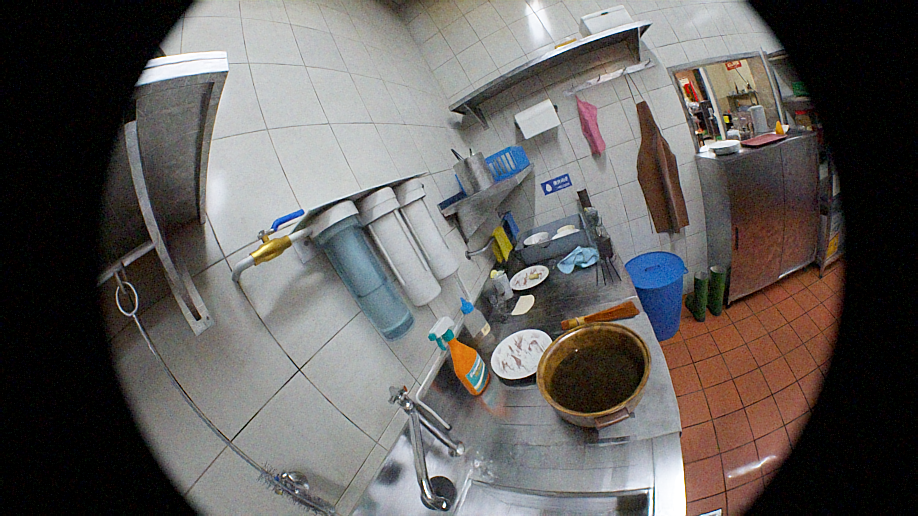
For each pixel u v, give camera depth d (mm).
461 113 1331
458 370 614
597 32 741
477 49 1173
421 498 364
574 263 1019
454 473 418
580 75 1062
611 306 695
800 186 447
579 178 1357
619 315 612
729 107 2685
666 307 1081
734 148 666
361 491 319
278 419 269
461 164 843
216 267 258
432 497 247
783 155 470
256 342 291
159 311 147
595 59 978
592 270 941
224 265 273
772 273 728
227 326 253
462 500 344
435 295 589
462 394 667
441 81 1348
